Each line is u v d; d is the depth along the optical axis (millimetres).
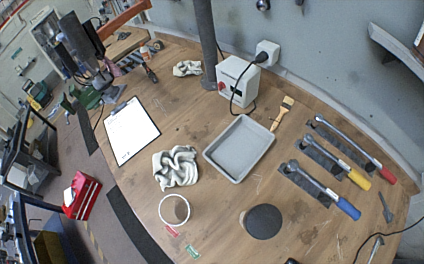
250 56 646
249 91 532
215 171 480
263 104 597
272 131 525
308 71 459
